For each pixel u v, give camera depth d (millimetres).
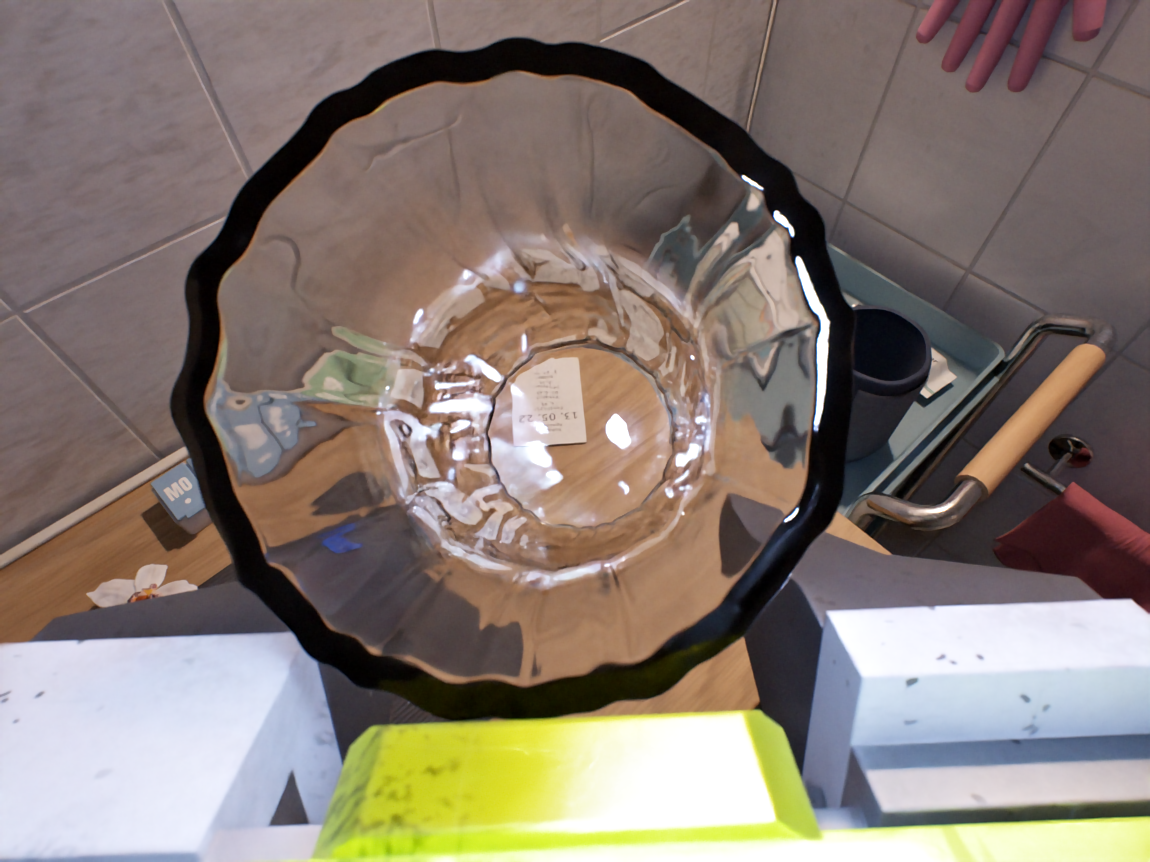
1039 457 751
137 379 464
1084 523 677
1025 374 707
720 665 427
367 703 101
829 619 81
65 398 437
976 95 591
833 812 74
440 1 443
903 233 722
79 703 72
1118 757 73
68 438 456
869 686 72
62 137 350
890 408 569
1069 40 520
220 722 69
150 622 88
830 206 770
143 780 63
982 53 549
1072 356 550
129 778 63
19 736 68
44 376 420
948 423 646
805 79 704
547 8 503
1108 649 74
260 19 378
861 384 556
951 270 703
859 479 642
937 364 688
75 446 463
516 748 50
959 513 473
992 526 860
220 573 461
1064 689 73
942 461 803
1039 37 516
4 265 368
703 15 623
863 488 636
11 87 324
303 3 388
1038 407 517
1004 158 603
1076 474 728
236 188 428
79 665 77
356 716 96
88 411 454
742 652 432
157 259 422
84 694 73
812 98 710
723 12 640
